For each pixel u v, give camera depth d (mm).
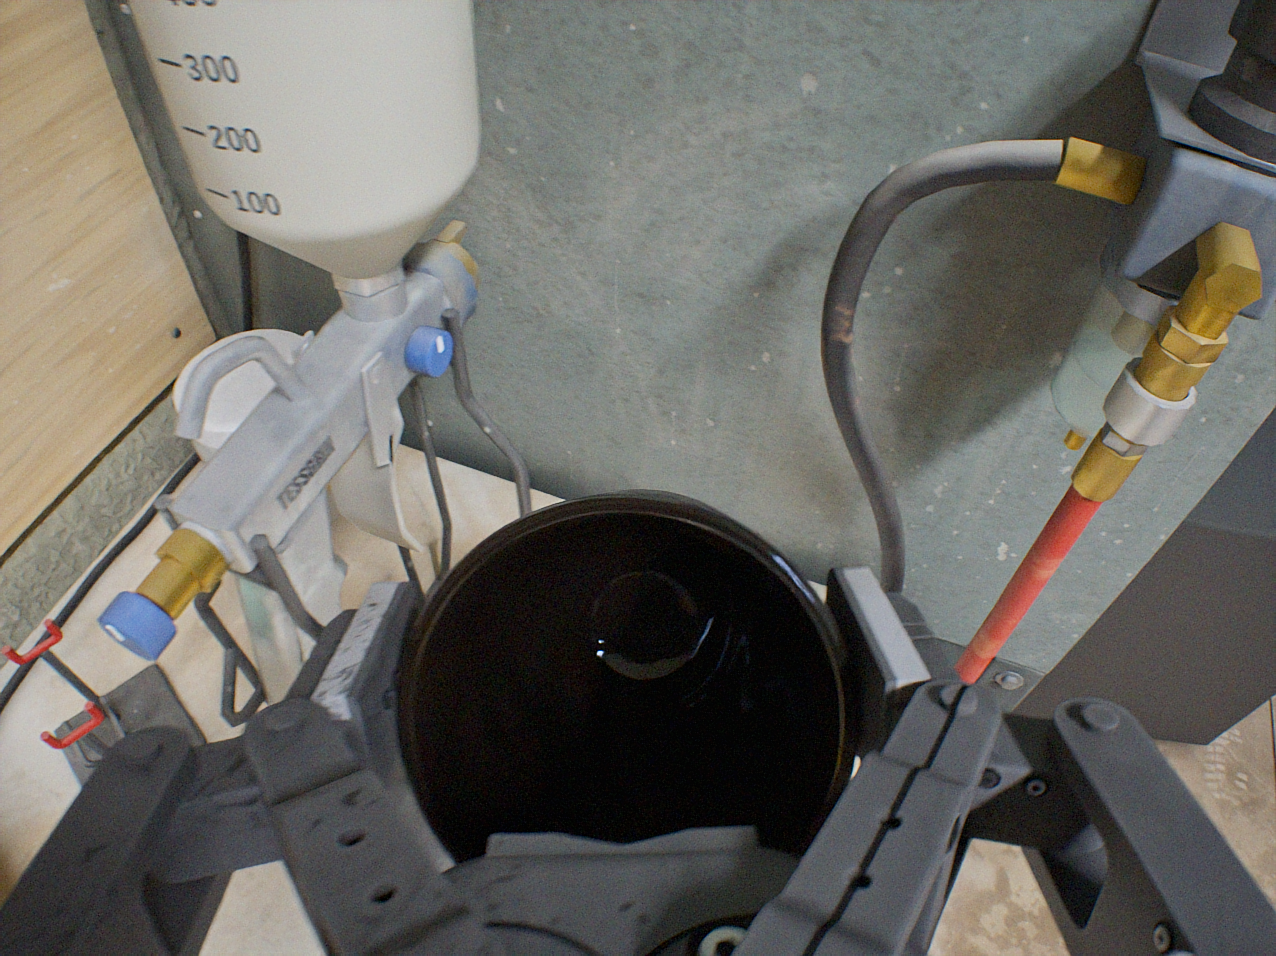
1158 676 1180
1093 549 422
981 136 295
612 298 424
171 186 507
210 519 214
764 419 446
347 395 248
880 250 347
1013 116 285
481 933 69
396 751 133
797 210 348
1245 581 979
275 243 209
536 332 463
